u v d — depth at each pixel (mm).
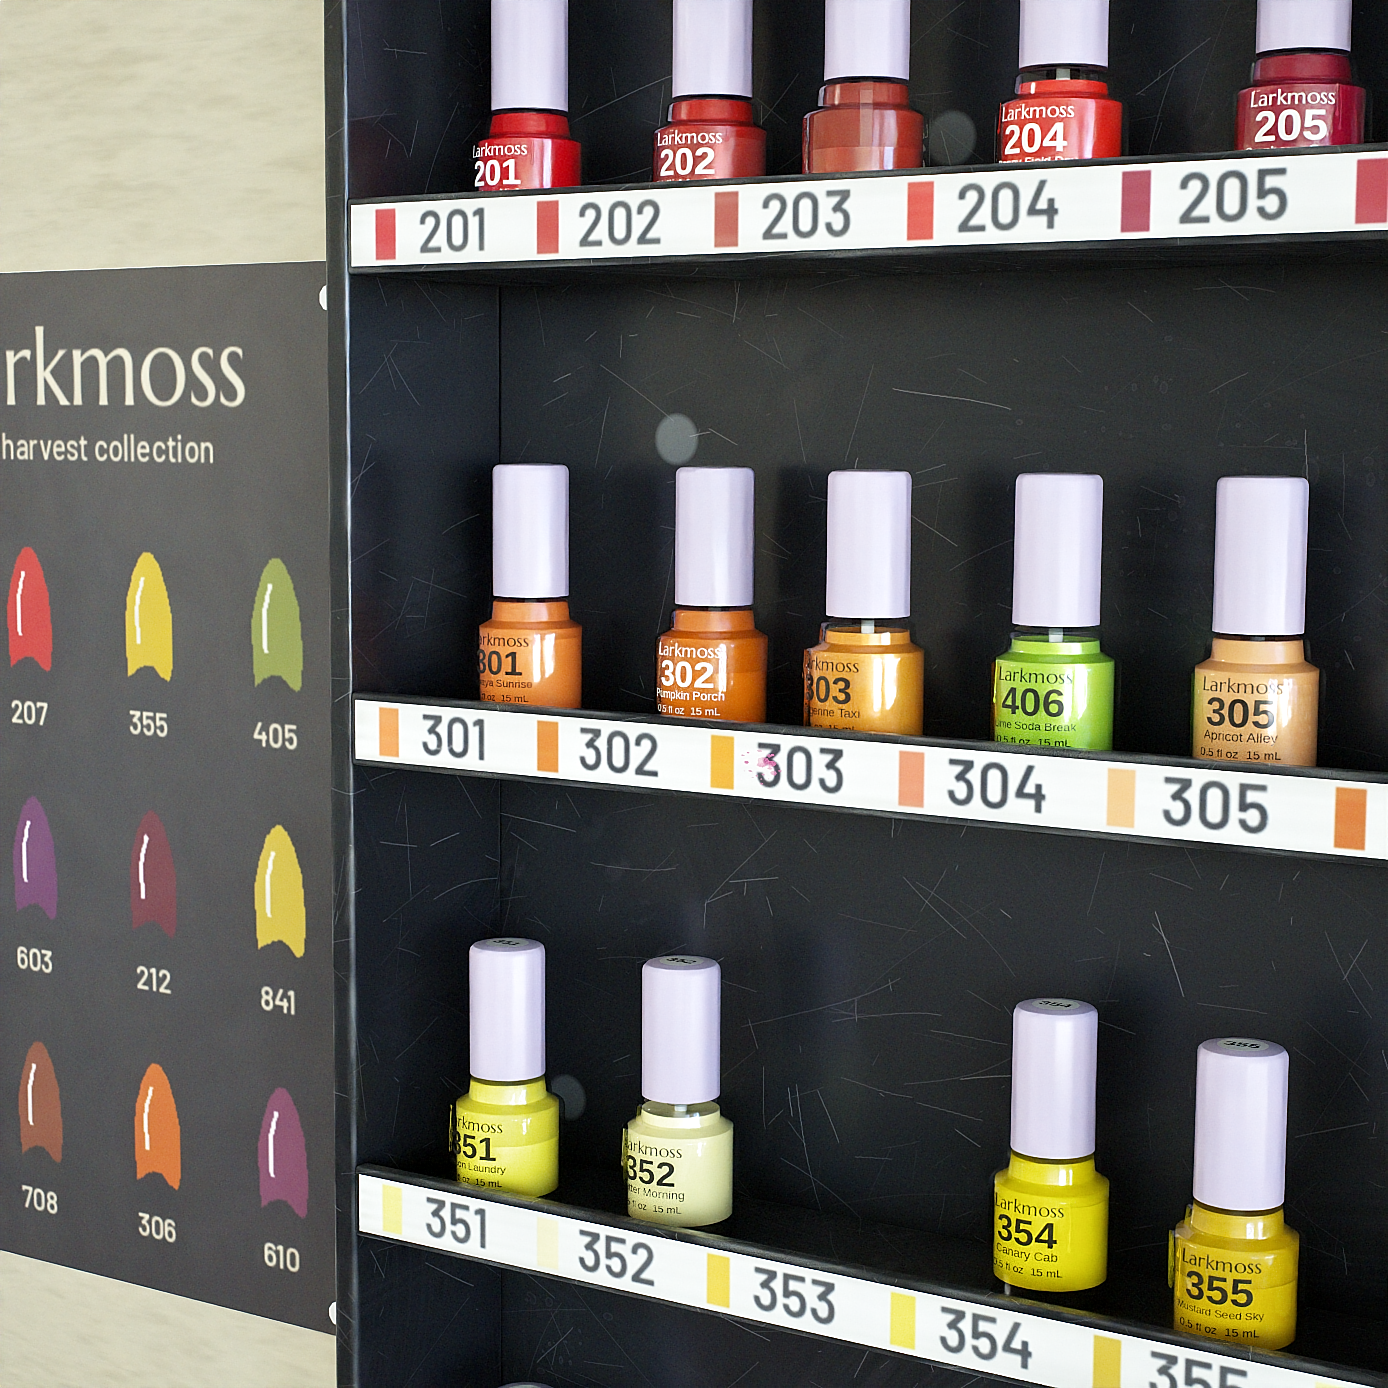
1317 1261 619
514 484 679
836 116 608
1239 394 610
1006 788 576
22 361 834
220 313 786
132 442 811
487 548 726
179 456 801
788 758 606
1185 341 616
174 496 803
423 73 688
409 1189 681
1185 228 541
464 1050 732
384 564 687
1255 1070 572
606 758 634
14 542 844
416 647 701
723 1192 667
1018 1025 618
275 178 772
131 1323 850
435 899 715
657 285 696
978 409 647
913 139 612
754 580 687
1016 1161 621
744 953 700
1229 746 575
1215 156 537
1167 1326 588
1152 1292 629
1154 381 621
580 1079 734
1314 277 598
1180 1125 635
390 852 697
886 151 607
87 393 820
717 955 704
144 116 799
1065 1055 612
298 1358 811
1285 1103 579
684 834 707
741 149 643
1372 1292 612
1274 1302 575
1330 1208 616
